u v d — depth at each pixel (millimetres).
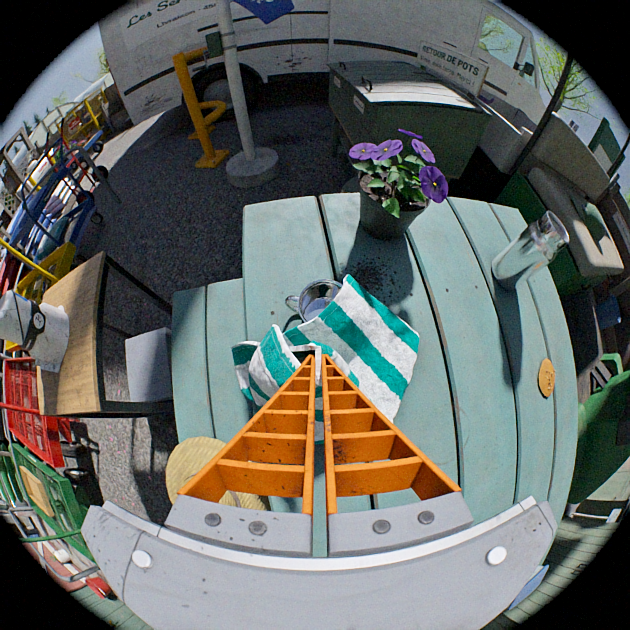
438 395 317
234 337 650
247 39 873
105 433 904
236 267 1213
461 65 404
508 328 348
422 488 60
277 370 187
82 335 361
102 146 1953
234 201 1367
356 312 290
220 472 64
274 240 395
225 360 630
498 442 286
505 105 893
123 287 1187
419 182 330
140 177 1552
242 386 325
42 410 288
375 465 64
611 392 420
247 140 1175
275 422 96
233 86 770
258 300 361
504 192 787
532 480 247
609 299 883
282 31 847
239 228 1294
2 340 588
